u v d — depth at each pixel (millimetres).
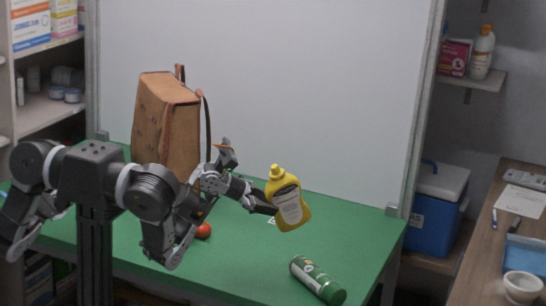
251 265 2089
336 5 2319
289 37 2416
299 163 2552
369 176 2464
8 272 2737
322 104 2447
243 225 2302
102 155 1652
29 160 1705
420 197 2562
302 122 2497
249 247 2181
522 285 1889
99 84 2765
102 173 1639
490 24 2555
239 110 2577
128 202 1636
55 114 2752
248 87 2534
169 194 1633
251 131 2585
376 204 2488
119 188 1627
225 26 2493
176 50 2598
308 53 2408
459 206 2603
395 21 2263
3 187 2407
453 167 2711
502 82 2573
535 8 2572
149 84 2316
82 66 3326
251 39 2471
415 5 2224
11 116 2483
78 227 1734
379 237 2301
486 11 2634
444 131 2841
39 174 1698
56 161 1685
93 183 1641
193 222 1818
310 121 2484
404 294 2969
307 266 2000
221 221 2314
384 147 2410
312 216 2395
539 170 2684
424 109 2275
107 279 1805
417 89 2264
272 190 1882
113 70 2730
